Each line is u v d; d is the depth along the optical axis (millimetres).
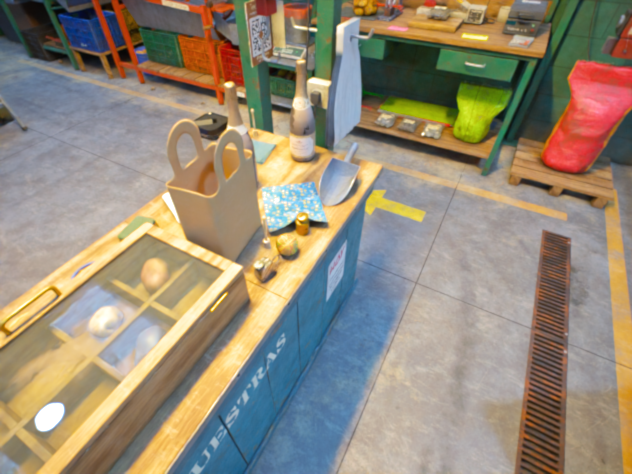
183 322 642
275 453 1302
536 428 1358
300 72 1026
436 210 2280
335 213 1032
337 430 1356
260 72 1382
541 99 2640
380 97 2999
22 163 2708
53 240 2107
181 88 3716
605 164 2469
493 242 2071
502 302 1770
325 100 1195
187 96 3570
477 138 2514
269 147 1284
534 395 1446
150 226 827
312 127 1143
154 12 3231
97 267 738
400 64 2986
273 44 1388
